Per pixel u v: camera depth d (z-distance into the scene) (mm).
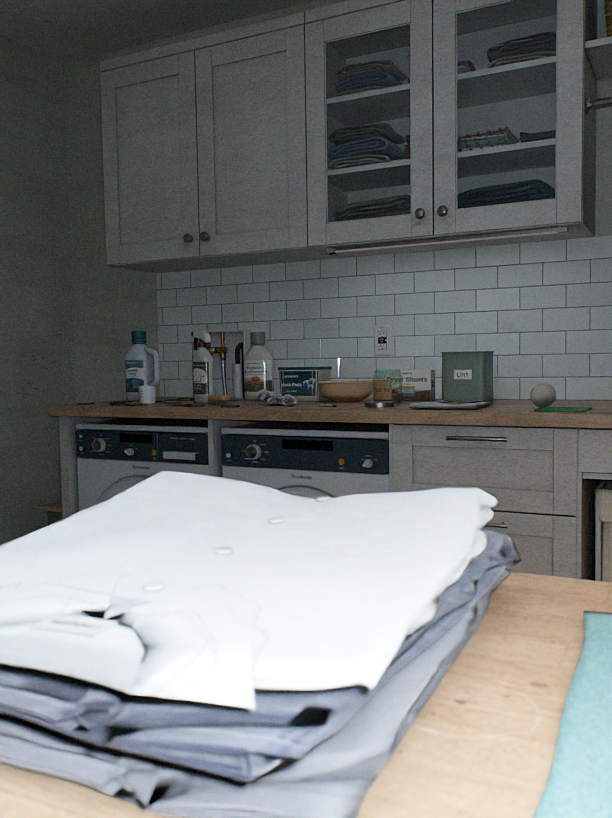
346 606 333
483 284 2731
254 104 2744
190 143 2866
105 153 3048
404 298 2866
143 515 531
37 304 3422
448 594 411
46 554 427
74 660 303
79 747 322
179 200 2914
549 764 314
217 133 2820
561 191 2290
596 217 2558
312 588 355
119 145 3024
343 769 285
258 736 268
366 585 354
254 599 355
